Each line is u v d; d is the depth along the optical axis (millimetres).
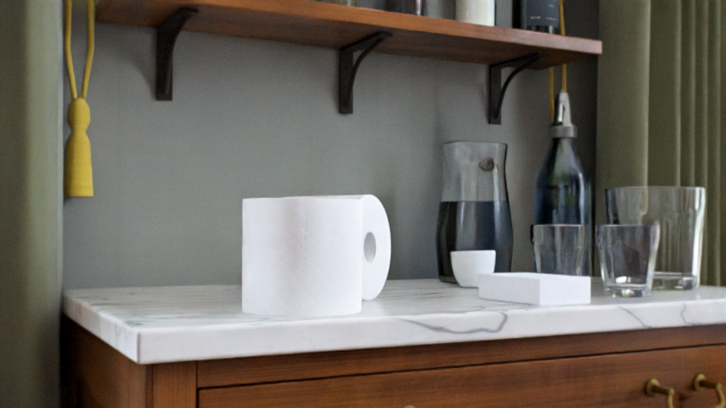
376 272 1025
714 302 1035
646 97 1475
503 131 1542
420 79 1463
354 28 1247
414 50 1402
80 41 1205
